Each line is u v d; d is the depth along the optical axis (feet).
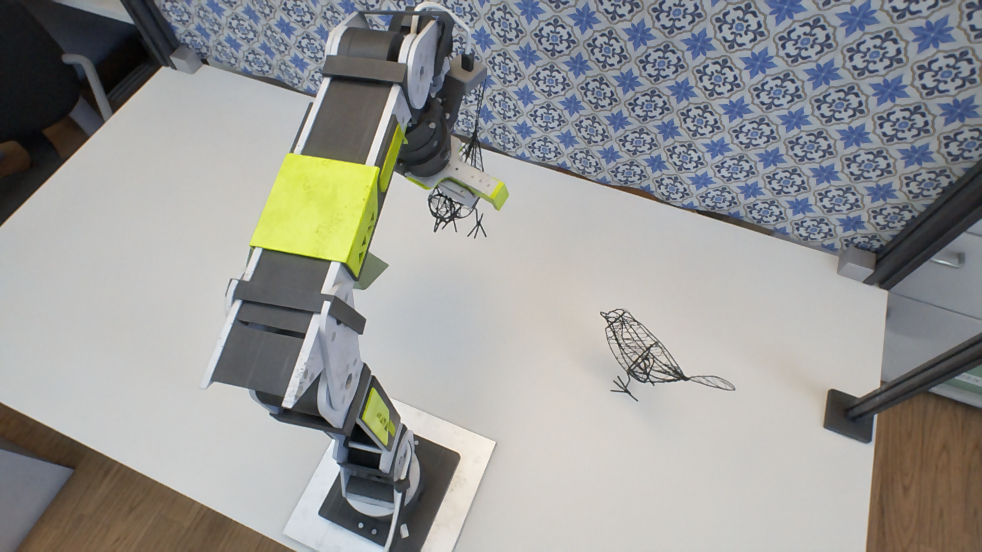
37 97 4.550
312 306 1.140
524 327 2.860
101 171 3.438
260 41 3.542
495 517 2.423
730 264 3.015
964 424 4.990
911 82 2.163
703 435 2.574
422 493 2.388
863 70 2.209
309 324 1.144
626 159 3.092
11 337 2.899
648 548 2.351
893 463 4.841
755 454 2.528
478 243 3.117
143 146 3.532
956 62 2.037
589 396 2.676
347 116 1.340
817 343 2.782
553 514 2.424
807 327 2.825
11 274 3.087
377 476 2.253
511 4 2.560
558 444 2.569
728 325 2.840
